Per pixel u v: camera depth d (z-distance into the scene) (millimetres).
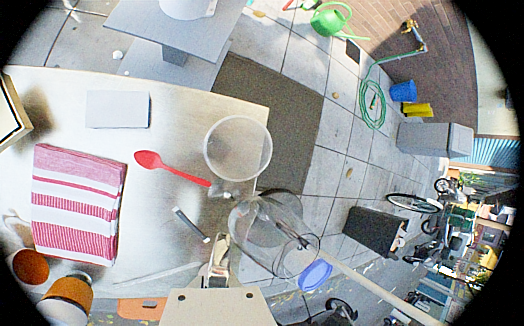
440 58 992
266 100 966
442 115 1893
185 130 299
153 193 289
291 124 1064
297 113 1073
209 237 348
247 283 1112
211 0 365
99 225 241
